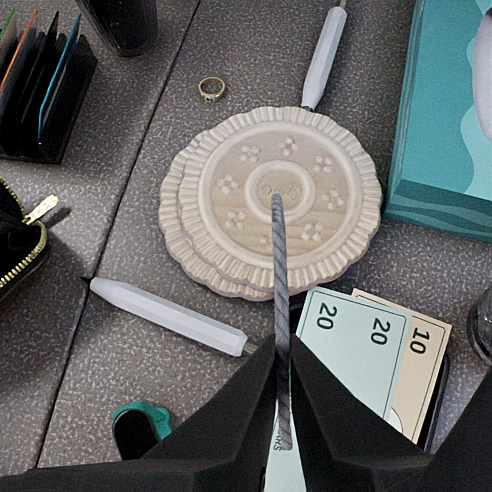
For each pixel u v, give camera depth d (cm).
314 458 9.0
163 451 7.3
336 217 27.6
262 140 28.4
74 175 29.8
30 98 27.8
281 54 33.2
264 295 26.8
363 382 25.7
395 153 29.7
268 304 28.2
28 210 29.0
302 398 9.9
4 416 25.7
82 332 27.2
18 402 25.9
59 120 30.9
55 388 26.3
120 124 31.0
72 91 31.6
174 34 33.3
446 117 26.6
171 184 27.9
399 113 31.6
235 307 28.1
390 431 7.9
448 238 30.0
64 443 25.5
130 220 29.2
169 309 26.2
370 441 7.6
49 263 28.2
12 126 30.6
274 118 28.6
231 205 27.4
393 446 7.5
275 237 12.1
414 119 26.4
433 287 29.1
